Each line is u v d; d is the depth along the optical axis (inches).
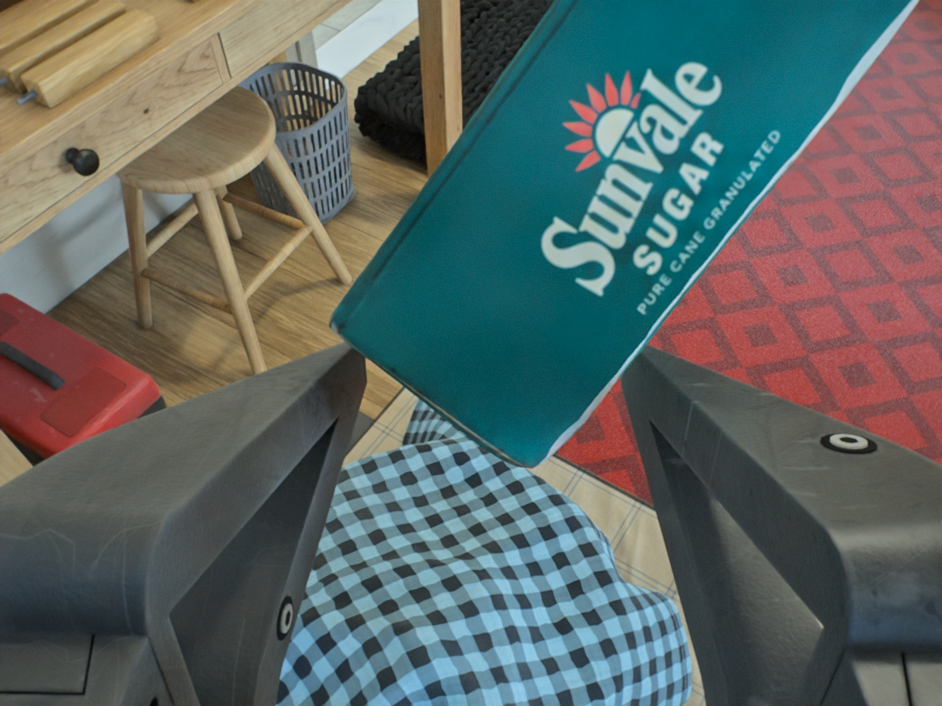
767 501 3.38
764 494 3.40
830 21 4.17
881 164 78.71
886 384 62.52
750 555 4.46
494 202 4.35
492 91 4.34
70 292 69.40
